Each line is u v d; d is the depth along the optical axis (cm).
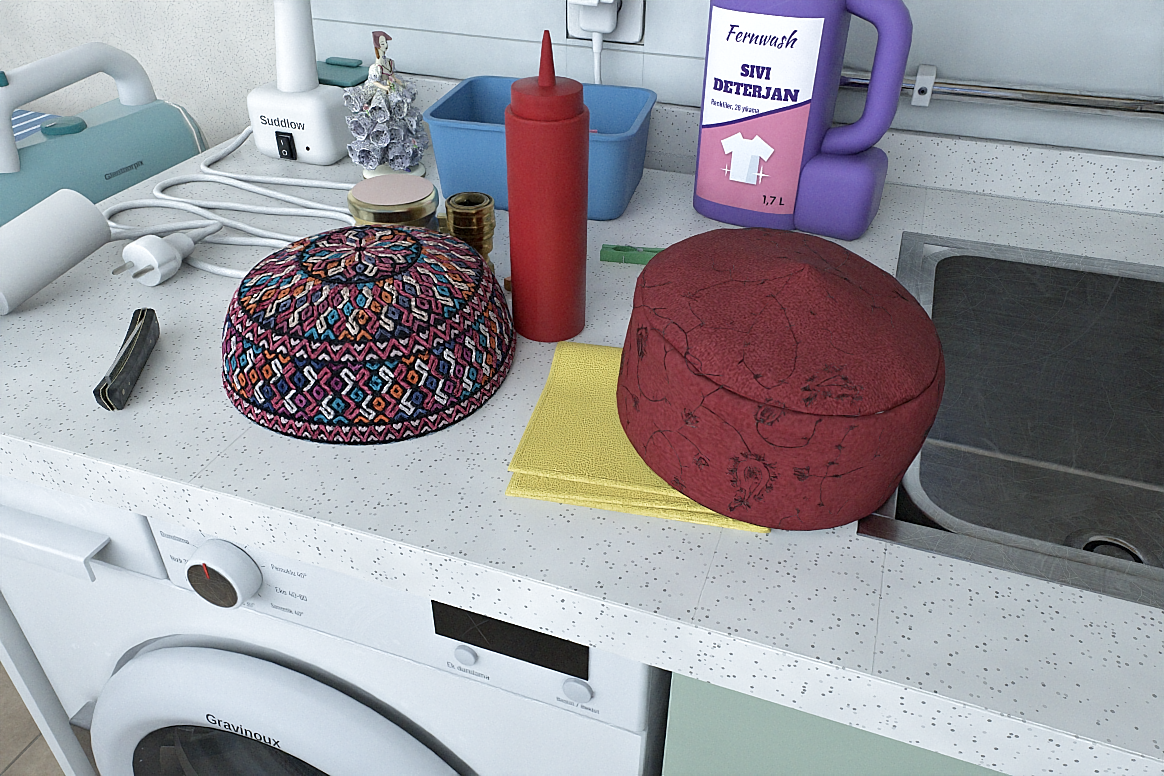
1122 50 77.7
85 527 67.6
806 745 50.4
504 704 62.0
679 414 46.2
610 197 79.5
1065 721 38.9
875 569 46.1
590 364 58.6
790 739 50.7
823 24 69.4
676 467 47.7
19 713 142.0
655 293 48.2
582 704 58.1
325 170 91.3
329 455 53.5
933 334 49.5
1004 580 45.6
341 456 53.4
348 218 80.1
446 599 48.6
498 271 73.3
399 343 53.0
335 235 59.8
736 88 74.0
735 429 44.0
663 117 93.6
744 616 43.5
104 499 55.0
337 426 53.6
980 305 78.0
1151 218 82.4
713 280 48.1
